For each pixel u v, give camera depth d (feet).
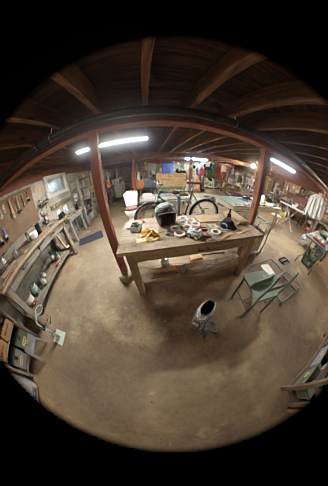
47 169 4.748
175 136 6.660
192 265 5.756
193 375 2.317
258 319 3.703
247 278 3.886
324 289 3.642
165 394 1.737
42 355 1.410
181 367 2.583
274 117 1.473
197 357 2.859
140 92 1.465
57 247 6.363
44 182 4.644
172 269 5.468
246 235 4.074
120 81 0.804
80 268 6.060
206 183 29.853
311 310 3.059
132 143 7.724
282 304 3.974
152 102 2.121
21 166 1.284
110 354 2.713
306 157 2.634
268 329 3.214
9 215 2.069
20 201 2.779
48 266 5.103
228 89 1.128
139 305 4.570
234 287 5.232
